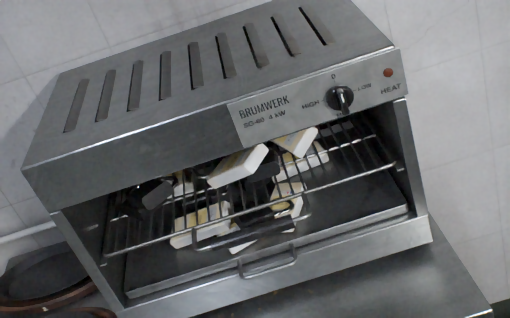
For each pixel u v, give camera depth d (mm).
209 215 1047
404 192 1094
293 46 973
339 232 1074
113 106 1002
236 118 902
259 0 1272
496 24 1368
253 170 1012
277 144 1141
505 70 1434
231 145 930
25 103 1332
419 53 1383
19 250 1545
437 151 1537
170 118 895
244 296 1105
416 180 1010
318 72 881
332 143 1334
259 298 1140
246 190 1247
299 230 1119
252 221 1090
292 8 1138
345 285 1101
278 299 1123
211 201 1264
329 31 987
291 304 1102
